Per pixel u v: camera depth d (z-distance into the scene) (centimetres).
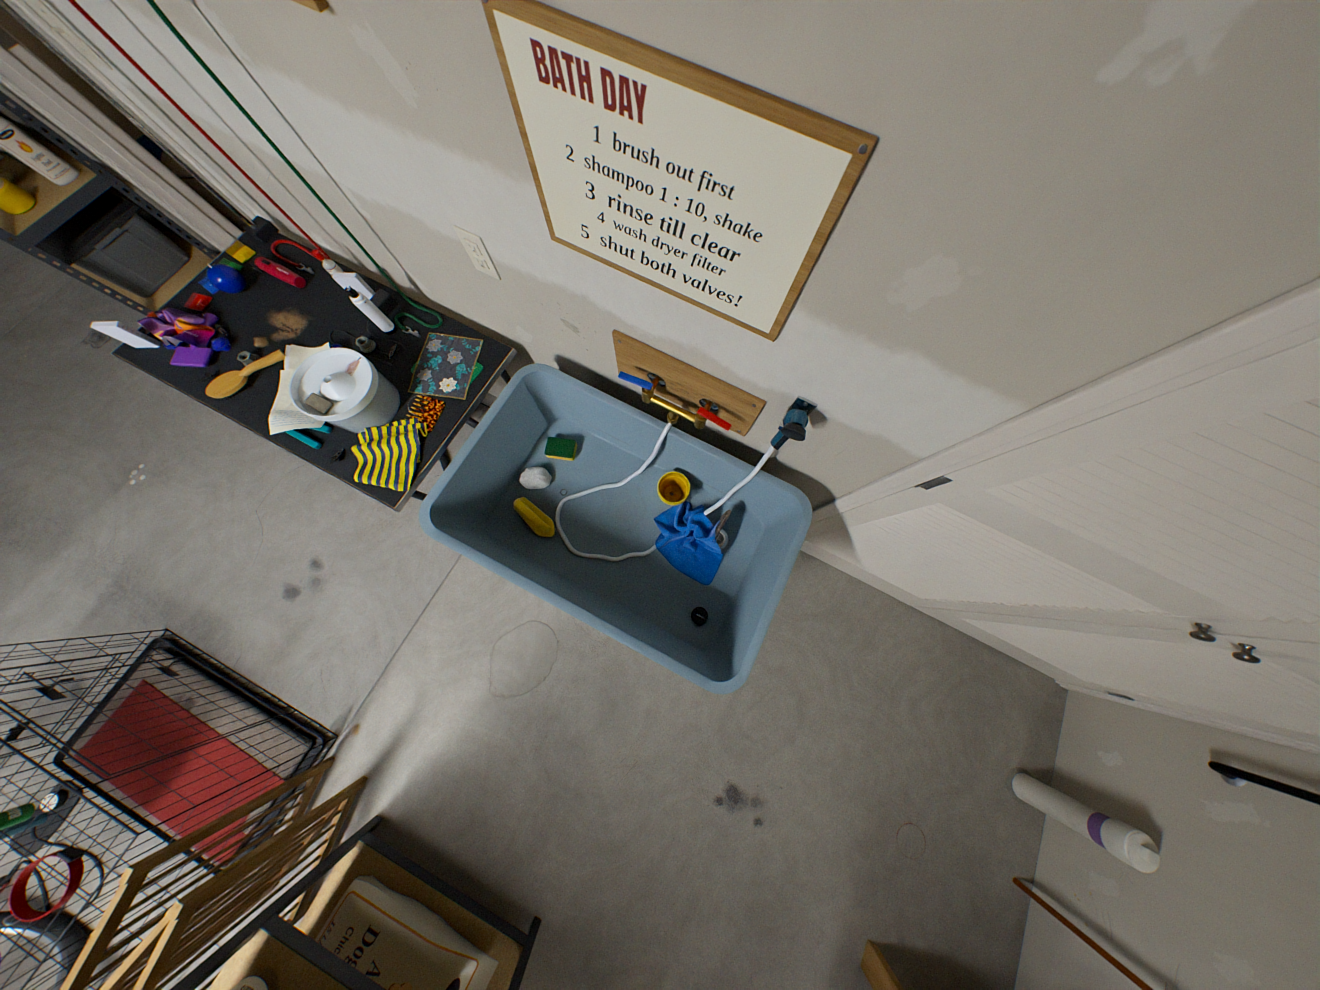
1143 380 41.5
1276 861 103.4
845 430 78.0
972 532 91.3
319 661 158.1
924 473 75.7
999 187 34.3
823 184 39.6
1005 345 46.8
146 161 156.6
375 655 159.6
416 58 50.0
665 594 113.9
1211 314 35.1
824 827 150.2
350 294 98.5
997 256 39.0
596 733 155.5
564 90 43.6
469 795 147.9
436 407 107.4
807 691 163.3
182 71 76.6
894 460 79.2
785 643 168.2
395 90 56.1
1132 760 138.8
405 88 55.0
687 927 139.9
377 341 112.7
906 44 29.6
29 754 145.1
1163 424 46.2
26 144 142.1
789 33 32.0
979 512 81.5
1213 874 111.6
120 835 139.8
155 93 89.1
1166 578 71.6
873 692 164.4
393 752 150.6
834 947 140.3
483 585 169.1
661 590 114.2
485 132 55.2
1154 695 129.2
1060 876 142.1
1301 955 94.5
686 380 87.8
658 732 156.6
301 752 145.3
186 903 90.3
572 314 88.3
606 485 120.9
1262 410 40.0
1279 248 29.8
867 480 91.7
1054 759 160.5
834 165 37.7
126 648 156.2
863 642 169.8
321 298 115.9
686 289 62.3
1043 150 31.1
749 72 35.5
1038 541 80.6
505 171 59.9
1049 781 158.2
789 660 166.4
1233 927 104.7
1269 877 103.3
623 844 145.8
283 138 80.6
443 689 157.3
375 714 153.8
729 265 54.1
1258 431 42.4
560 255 71.6
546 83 43.8
